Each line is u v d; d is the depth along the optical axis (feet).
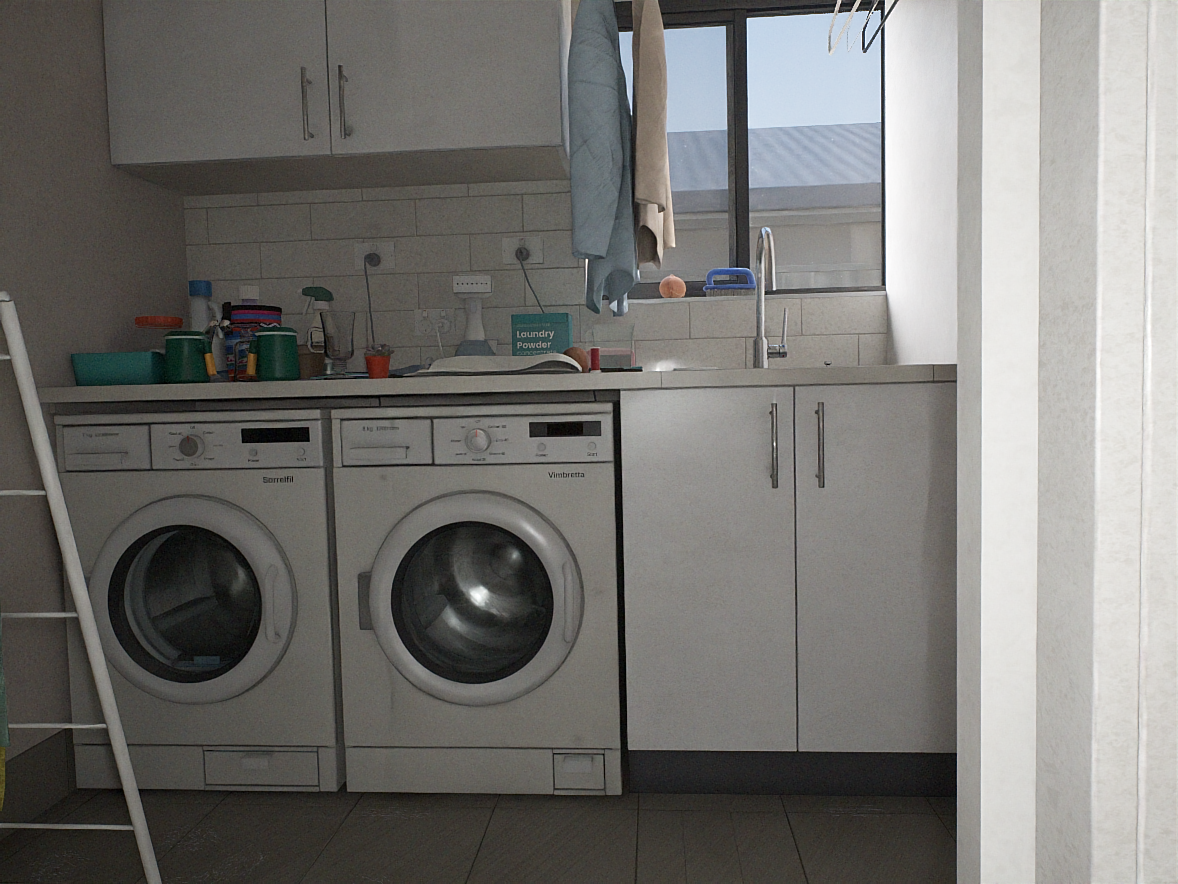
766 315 7.576
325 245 7.845
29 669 5.872
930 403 5.498
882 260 8.126
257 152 6.741
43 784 5.949
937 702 5.608
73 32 6.451
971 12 1.420
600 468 5.752
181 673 5.989
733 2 7.936
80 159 6.502
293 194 7.840
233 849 5.393
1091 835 1.240
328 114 6.680
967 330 1.466
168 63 6.754
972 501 1.459
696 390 5.609
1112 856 1.235
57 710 6.137
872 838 5.340
